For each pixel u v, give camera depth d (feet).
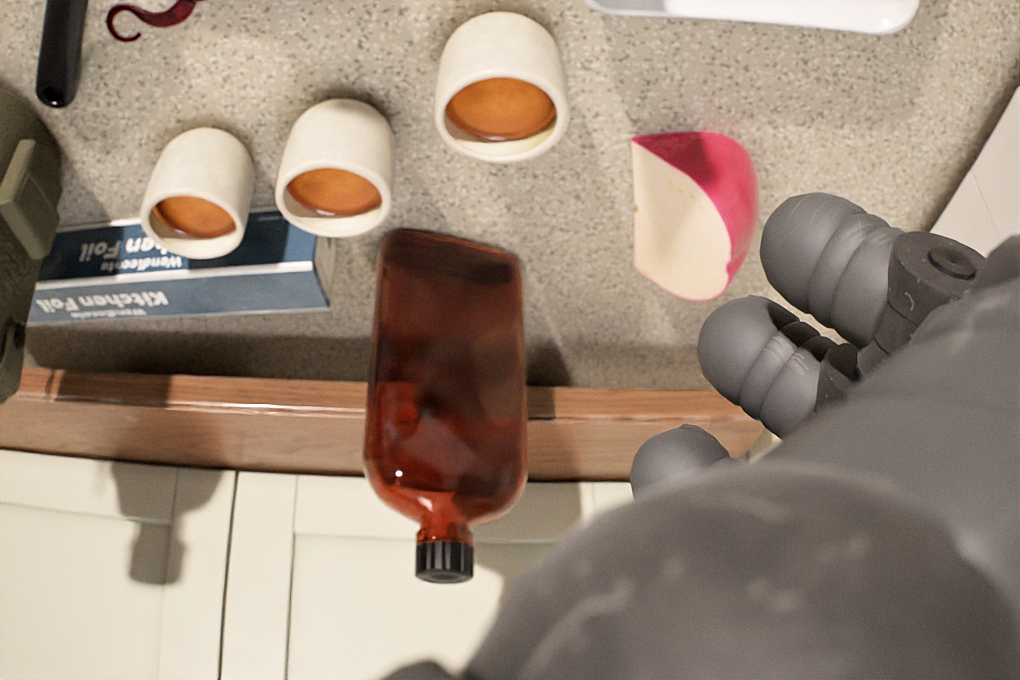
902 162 1.533
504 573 2.122
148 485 2.147
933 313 0.239
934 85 1.346
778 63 1.341
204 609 1.981
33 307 1.681
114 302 1.671
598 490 2.231
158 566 2.054
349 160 1.303
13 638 1.882
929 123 1.432
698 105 1.438
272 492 2.169
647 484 0.361
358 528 2.136
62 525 2.081
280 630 1.973
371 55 1.343
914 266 0.248
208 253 1.489
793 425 0.323
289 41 1.307
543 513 2.190
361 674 1.954
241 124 1.466
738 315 0.341
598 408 1.980
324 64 1.355
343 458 2.130
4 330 1.276
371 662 1.973
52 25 1.131
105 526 2.096
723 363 0.341
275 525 2.121
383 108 1.449
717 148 1.475
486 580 2.110
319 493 2.179
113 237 1.658
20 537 2.044
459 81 1.159
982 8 1.169
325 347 2.138
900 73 1.331
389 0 1.245
